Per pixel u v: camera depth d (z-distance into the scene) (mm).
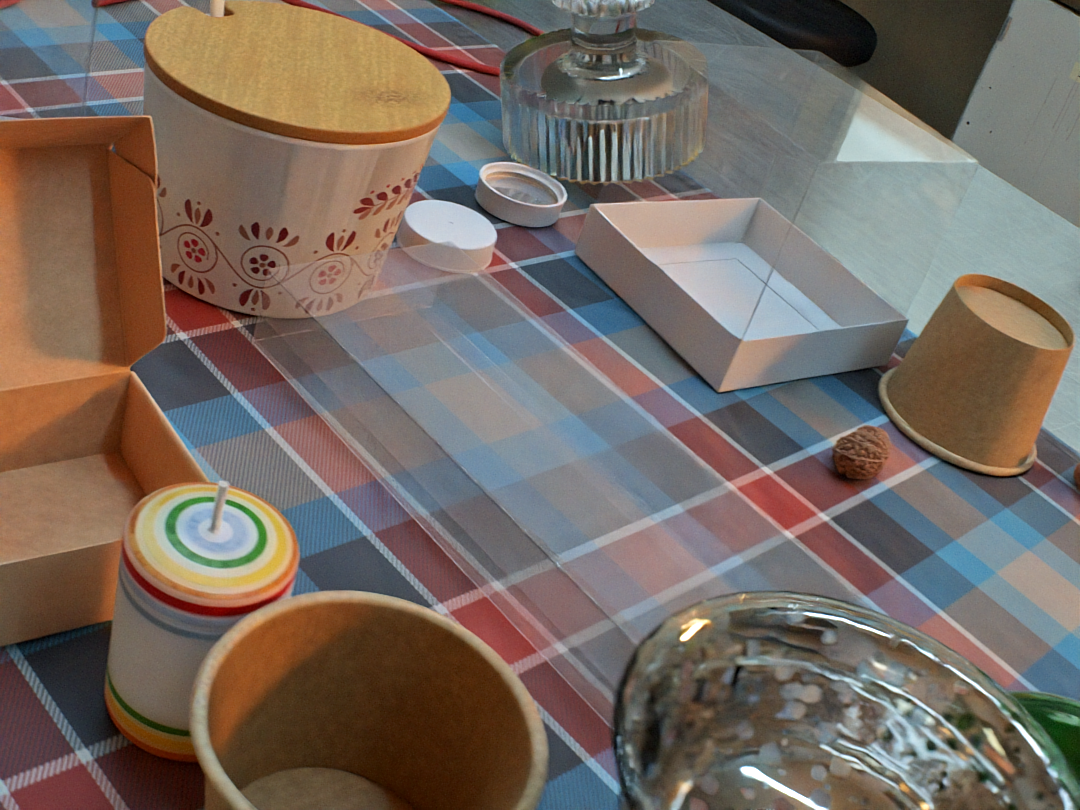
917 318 643
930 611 452
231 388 440
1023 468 545
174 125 439
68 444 382
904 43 2472
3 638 322
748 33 954
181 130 438
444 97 478
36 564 314
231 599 286
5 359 356
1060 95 1909
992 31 2341
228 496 309
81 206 365
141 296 365
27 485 372
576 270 576
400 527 409
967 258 727
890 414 550
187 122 434
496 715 293
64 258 364
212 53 453
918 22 2441
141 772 309
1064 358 523
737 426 512
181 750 311
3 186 350
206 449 412
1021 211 821
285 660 295
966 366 524
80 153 363
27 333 359
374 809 313
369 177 451
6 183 351
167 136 444
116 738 315
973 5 2355
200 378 440
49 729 310
